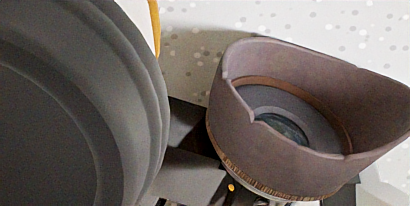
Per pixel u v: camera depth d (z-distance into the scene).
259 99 0.275
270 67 0.278
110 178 0.156
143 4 0.171
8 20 0.140
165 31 0.273
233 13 0.270
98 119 0.149
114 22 0.151
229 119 0.252
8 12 0.141
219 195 0.269
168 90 0.286
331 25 0.272
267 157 0.250
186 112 0.270
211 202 0.271
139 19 0.163
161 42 0.276
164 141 0.166
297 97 0.282
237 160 0.255
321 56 0.276
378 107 0.272
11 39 0.140
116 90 0.150
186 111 0.271
